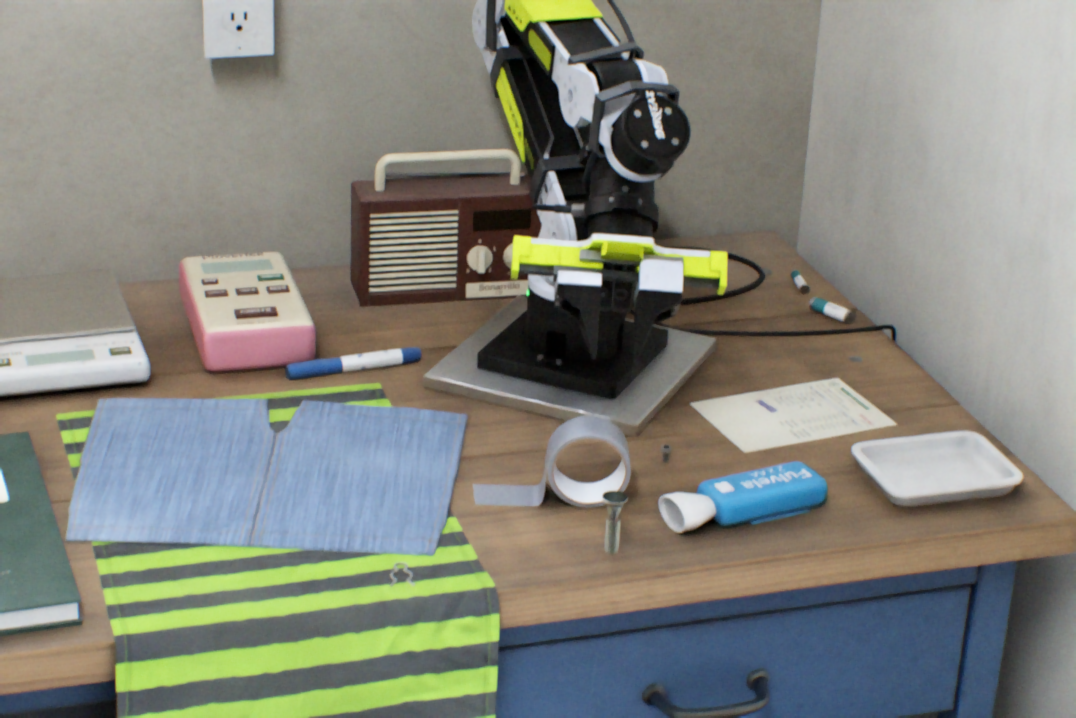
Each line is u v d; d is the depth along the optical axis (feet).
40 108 7.156
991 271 6.855
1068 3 6.284
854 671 6.317
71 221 7.350
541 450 6.430
